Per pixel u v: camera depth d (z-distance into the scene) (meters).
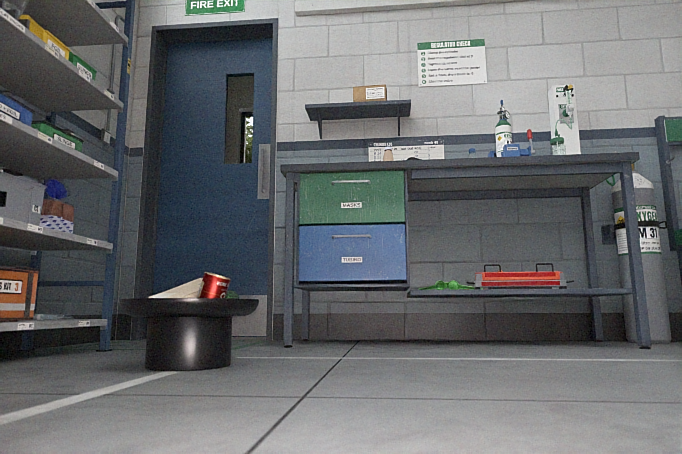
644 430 0.697
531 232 2.791
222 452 0.595
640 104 2.851
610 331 2.658
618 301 2.681
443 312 2.765
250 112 4.918
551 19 2.995
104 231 2.844
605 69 2.908
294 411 0.835
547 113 2.902
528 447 0.612
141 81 3.213
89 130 2.724
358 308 2.817
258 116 3.250
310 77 3.094
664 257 2.694
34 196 1.780
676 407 0.860
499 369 1.412
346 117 2.988
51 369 1.462
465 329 2.737
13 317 1.670
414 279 2.813
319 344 2.477
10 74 1.959
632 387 1.081
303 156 3.011
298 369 1.429
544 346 2.290
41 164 2.035
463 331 2.737
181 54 3.388
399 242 2.296
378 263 2.289
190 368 1.396
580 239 2.757
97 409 0.861
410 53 3.054
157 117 3.249
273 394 1.005
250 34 3.315
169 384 1.149
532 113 2.911
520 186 2.711
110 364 1.590
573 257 2.744
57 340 2.426
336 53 3.104
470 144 2.914
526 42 2.987
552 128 2.654
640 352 1.959
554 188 2.759
